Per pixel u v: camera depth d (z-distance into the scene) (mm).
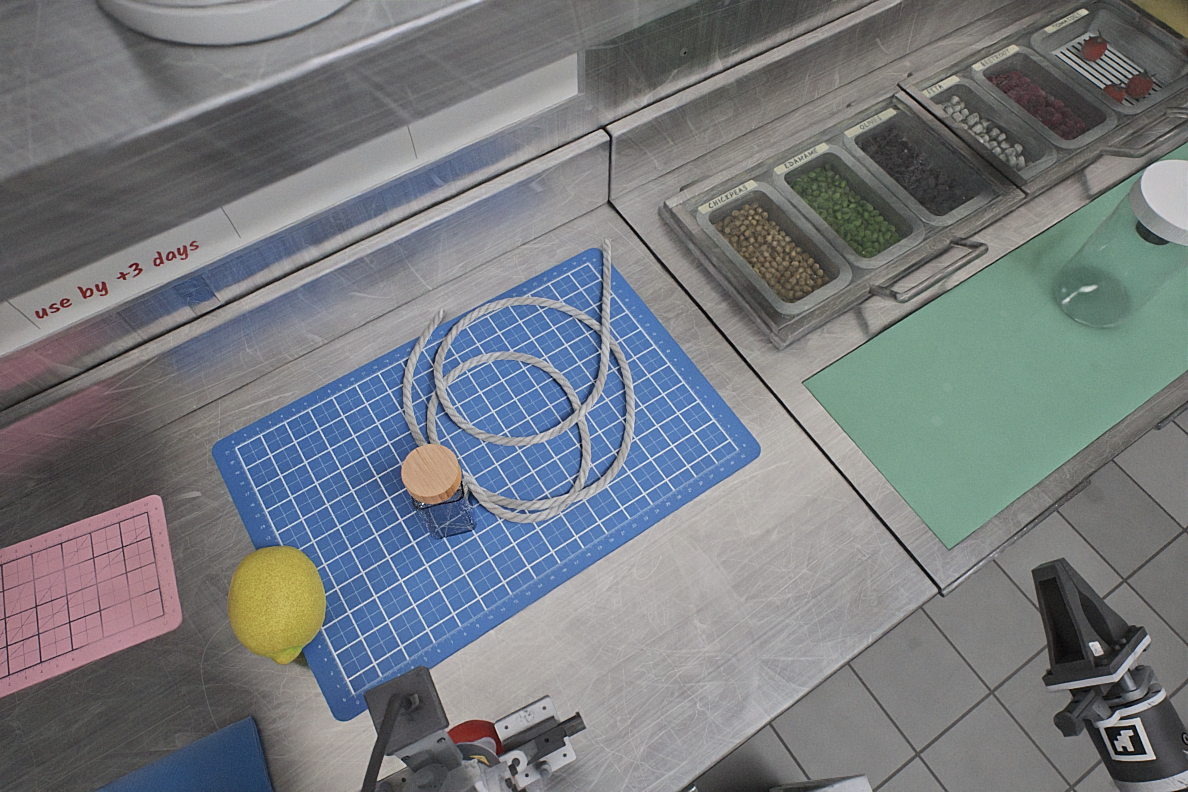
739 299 831
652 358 803
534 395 780
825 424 774
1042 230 896
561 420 768
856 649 673
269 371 789
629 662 665
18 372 638
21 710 637
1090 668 512
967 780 1448
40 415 661
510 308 829
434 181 745
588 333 816
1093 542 1668
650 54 781
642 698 651
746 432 765
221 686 649
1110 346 823
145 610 674
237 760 610
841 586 698
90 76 205
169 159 207
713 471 745
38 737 628
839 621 684
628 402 770
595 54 738
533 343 809
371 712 423
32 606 674
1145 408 789
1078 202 917
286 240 695
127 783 598
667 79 825
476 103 686
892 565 708
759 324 821
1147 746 508
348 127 232
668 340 813
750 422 774
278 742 630
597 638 673
